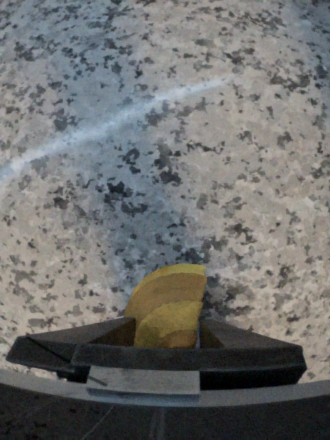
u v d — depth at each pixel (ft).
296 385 0.179
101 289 0.706
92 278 0.703
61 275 0.704
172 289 0.572
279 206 0.673
